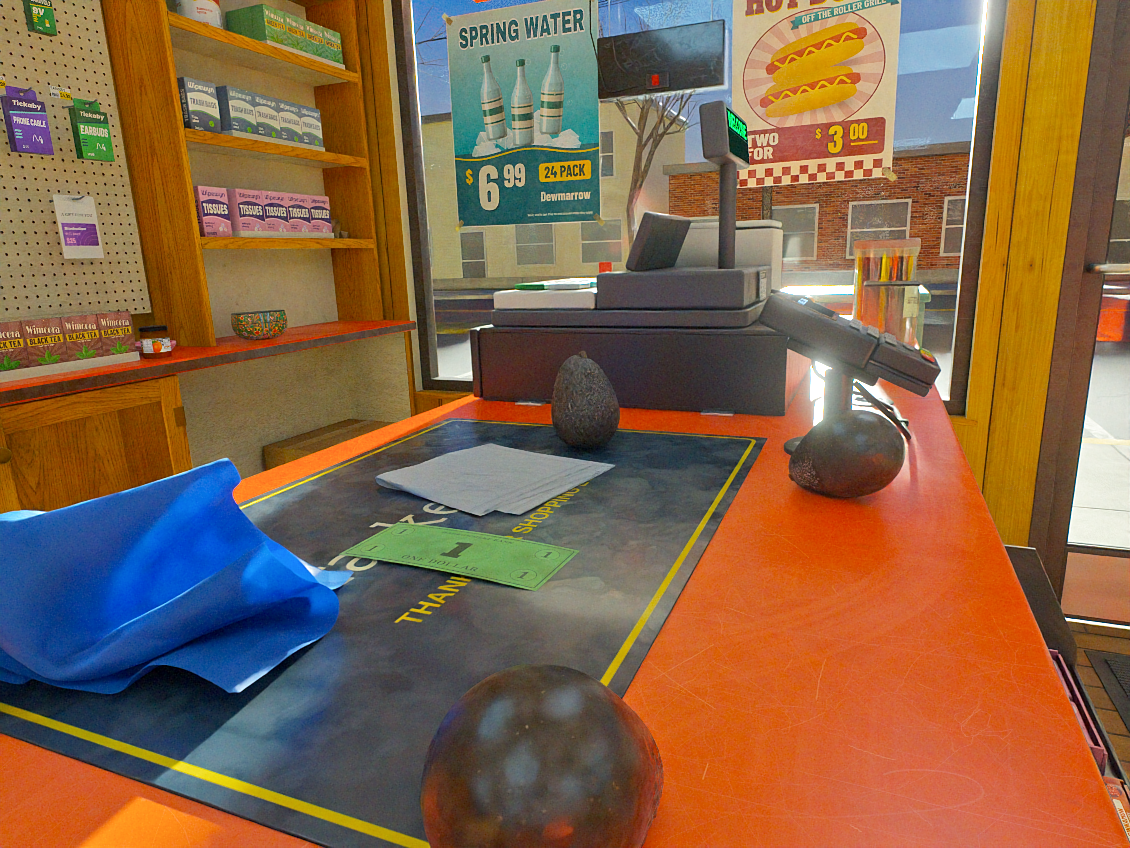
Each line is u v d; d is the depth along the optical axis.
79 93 1.845
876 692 0.333
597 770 0.204
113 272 1.957
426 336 2.796
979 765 0.285
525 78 2.437
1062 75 1.834
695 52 2.163
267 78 2.415
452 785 0.202
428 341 2.799
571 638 0.386
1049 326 1.969
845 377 0.697
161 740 0.314
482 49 2.471
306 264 2.634
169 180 1.953
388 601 0.435
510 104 2.478
